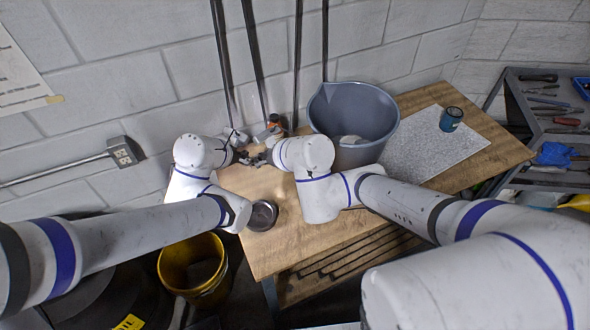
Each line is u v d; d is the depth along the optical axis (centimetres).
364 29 120.5
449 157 128.6
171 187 89.2
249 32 97.0
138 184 128.3
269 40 107.0
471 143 133.2
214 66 105.3
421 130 138.1
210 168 91.2
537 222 34.1
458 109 132.5
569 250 29.8
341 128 129.3
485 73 163.6
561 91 151.3
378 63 136.8
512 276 28.3
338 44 120.4
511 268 28.8
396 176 122.9
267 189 120.2
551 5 135.9
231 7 94.1
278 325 158.8
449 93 154.0
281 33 107.0
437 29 137.4
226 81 111.3
